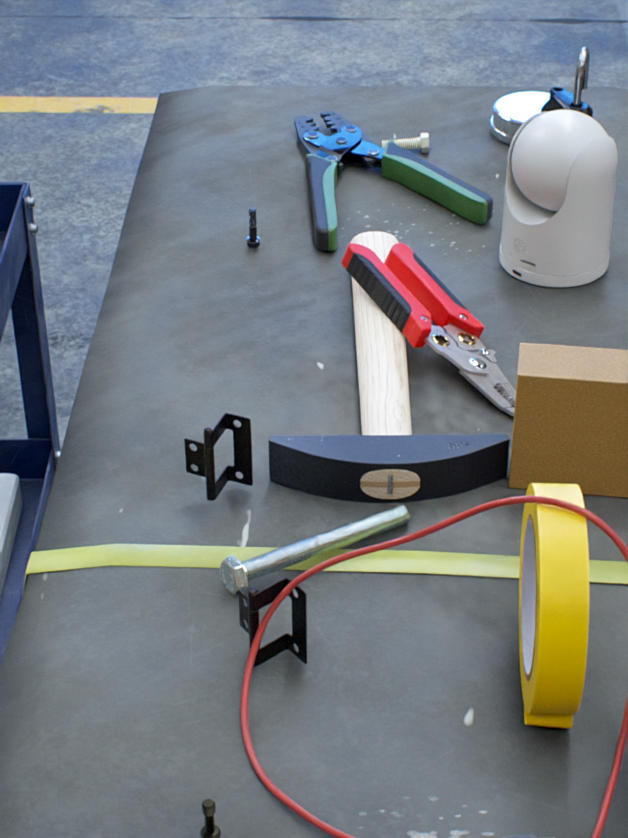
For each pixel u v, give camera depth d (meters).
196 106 1.448
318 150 1.331
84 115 3.216
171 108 1.455
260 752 0.818
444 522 0.815
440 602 0.907
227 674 0.861
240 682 0.856
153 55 3.455
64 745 0.823
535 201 1.156
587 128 1.133
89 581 0.931
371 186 1.311
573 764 0.809
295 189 1.307
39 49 3.486
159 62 3.425
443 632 0.886
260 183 1.316
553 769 0.806
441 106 1.431
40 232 2.831
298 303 1.164
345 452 0.971
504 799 0.790
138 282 1.205
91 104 3.256
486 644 0.878
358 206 1.286
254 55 3.451
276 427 1.045
